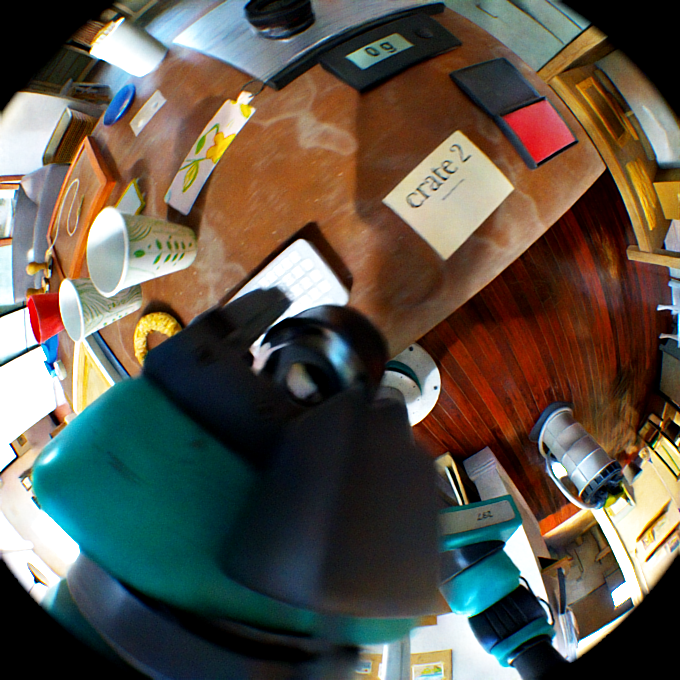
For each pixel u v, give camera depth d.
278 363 0.111
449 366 1.045
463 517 0.316
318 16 0.091
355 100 0.164
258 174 0.201
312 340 0.101
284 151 0.190
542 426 1.063
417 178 0.187
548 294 0.865
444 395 1.098
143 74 0.123
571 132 0.117
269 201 0.210
